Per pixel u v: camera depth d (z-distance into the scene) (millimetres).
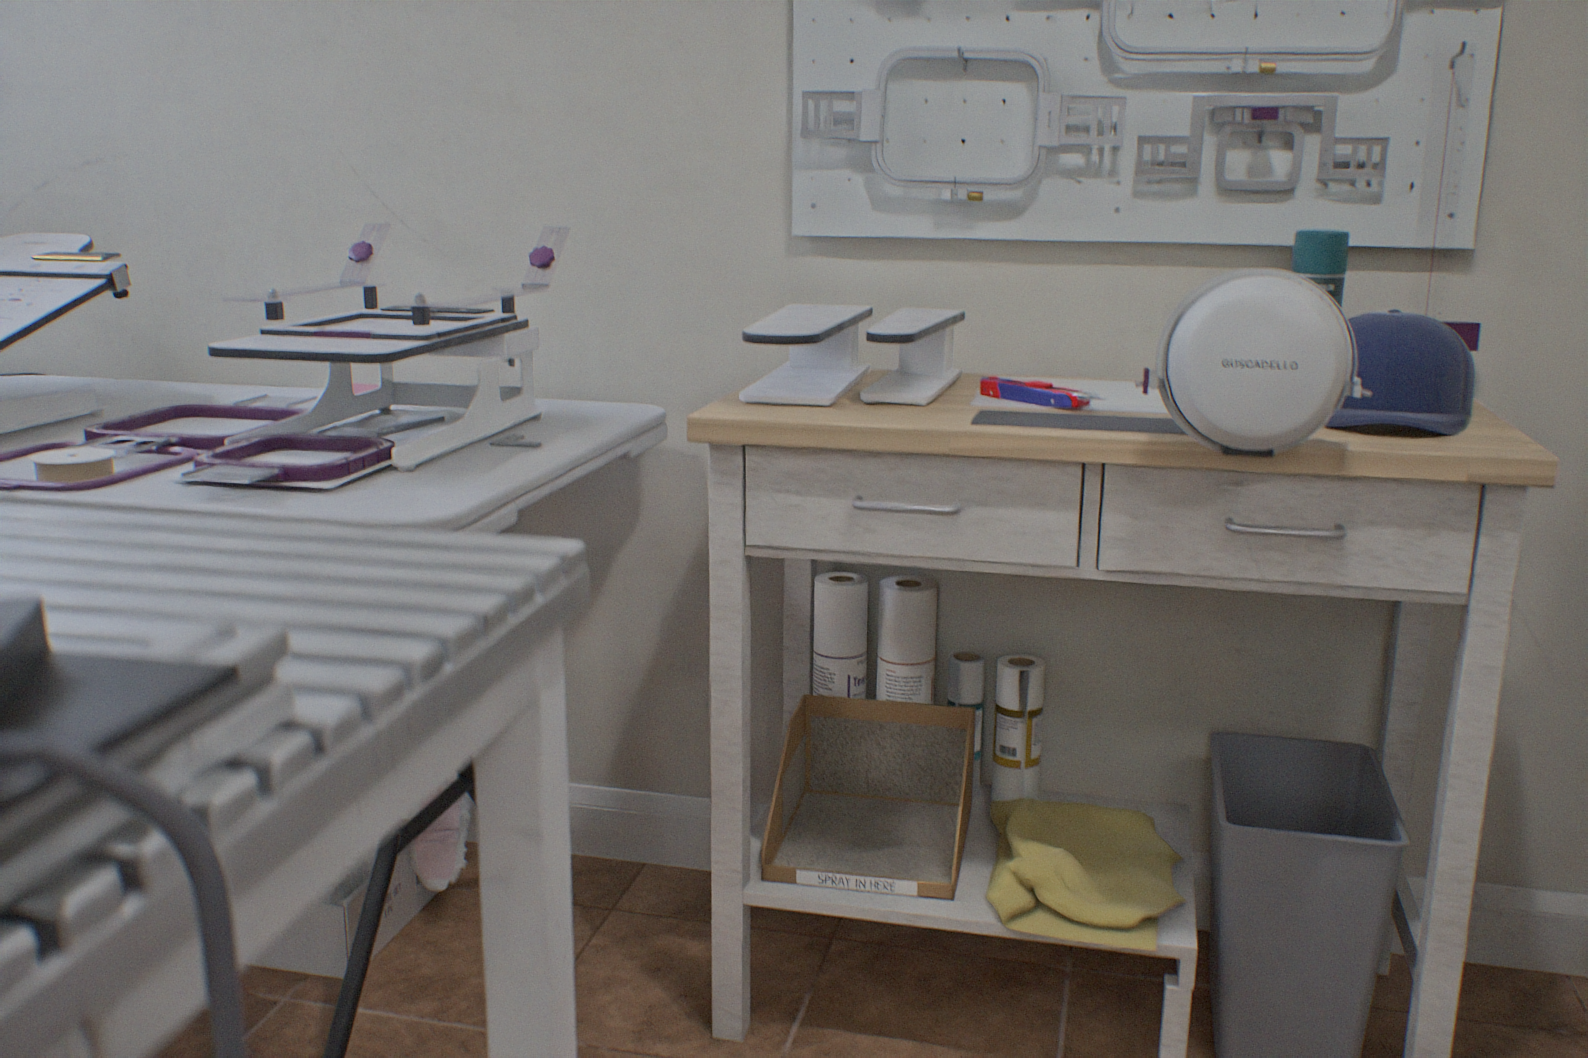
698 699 2241
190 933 410
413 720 516
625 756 2294
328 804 461
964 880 1828
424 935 2093
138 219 2266
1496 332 1855
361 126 2144
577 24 2034
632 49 2024
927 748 2019
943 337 1869
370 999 1932
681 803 2283
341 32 2117
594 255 2109
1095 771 2120
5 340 1751
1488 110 1773
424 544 675
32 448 1698
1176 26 1831
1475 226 1807
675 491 2167
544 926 690
